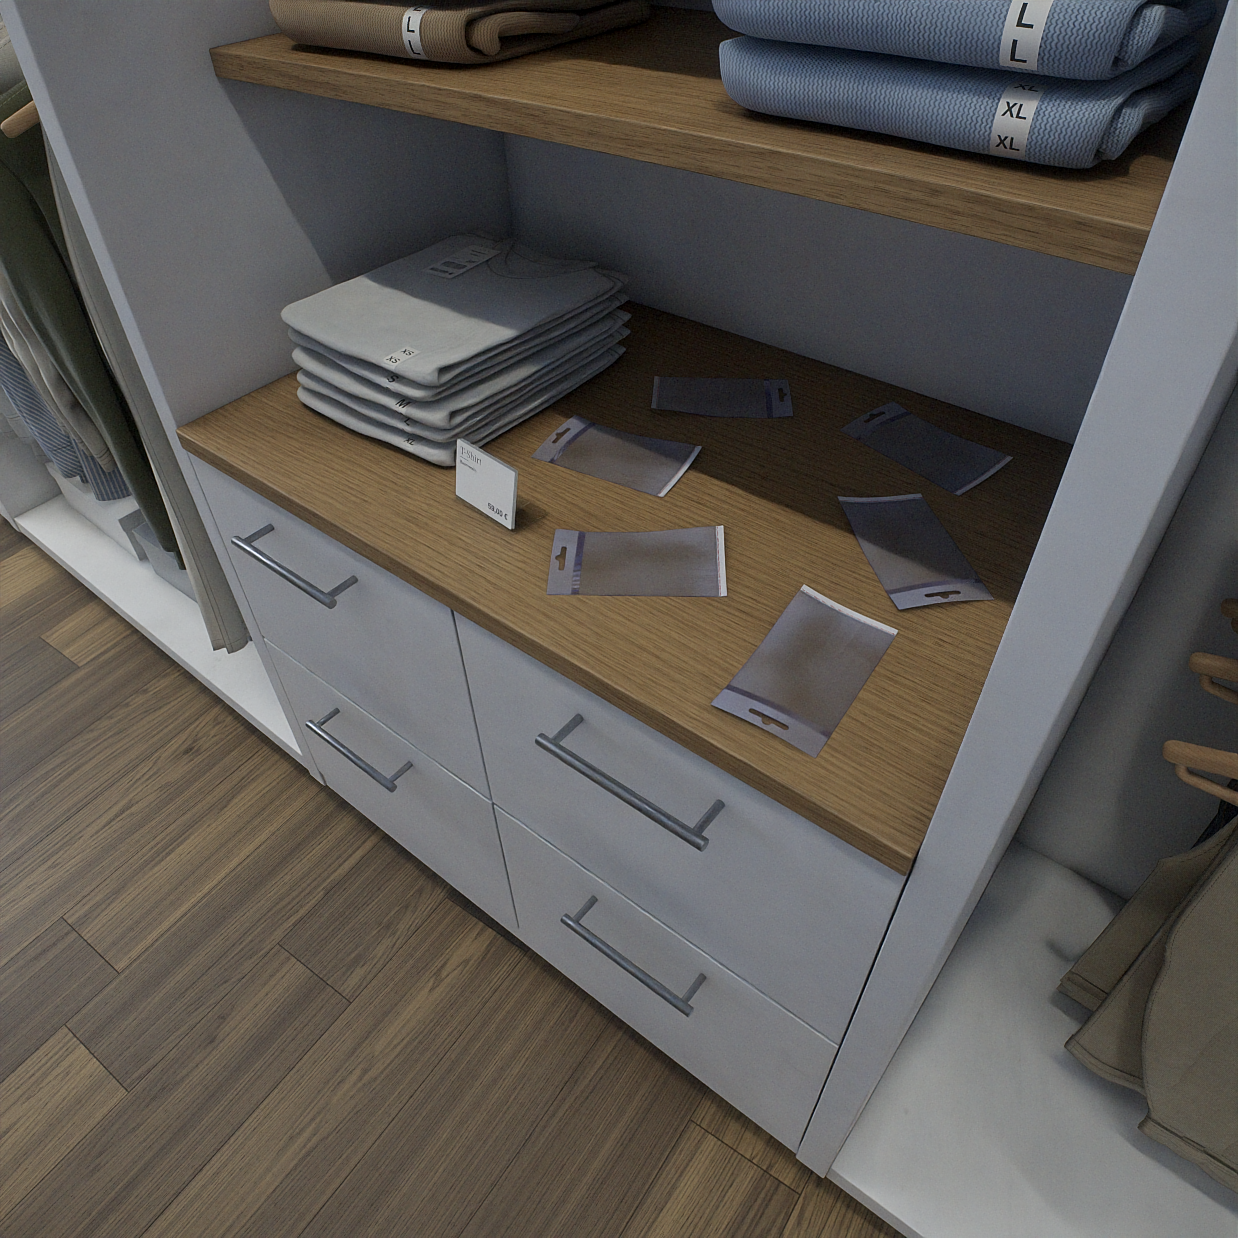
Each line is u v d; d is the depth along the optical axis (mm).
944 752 618
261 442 932
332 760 1296
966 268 870
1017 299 856
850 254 940
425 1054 1202
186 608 1670
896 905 616
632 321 1121
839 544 788
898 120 511
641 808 670
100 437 1299
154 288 877
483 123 660
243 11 828
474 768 956
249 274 952
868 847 582
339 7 723
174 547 1357
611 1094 1160
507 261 1022
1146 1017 817
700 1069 1042
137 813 1497
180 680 1723
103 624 1845
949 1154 975
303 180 955
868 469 872
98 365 1147
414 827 1221
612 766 753
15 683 1725
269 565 888
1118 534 361
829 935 683
